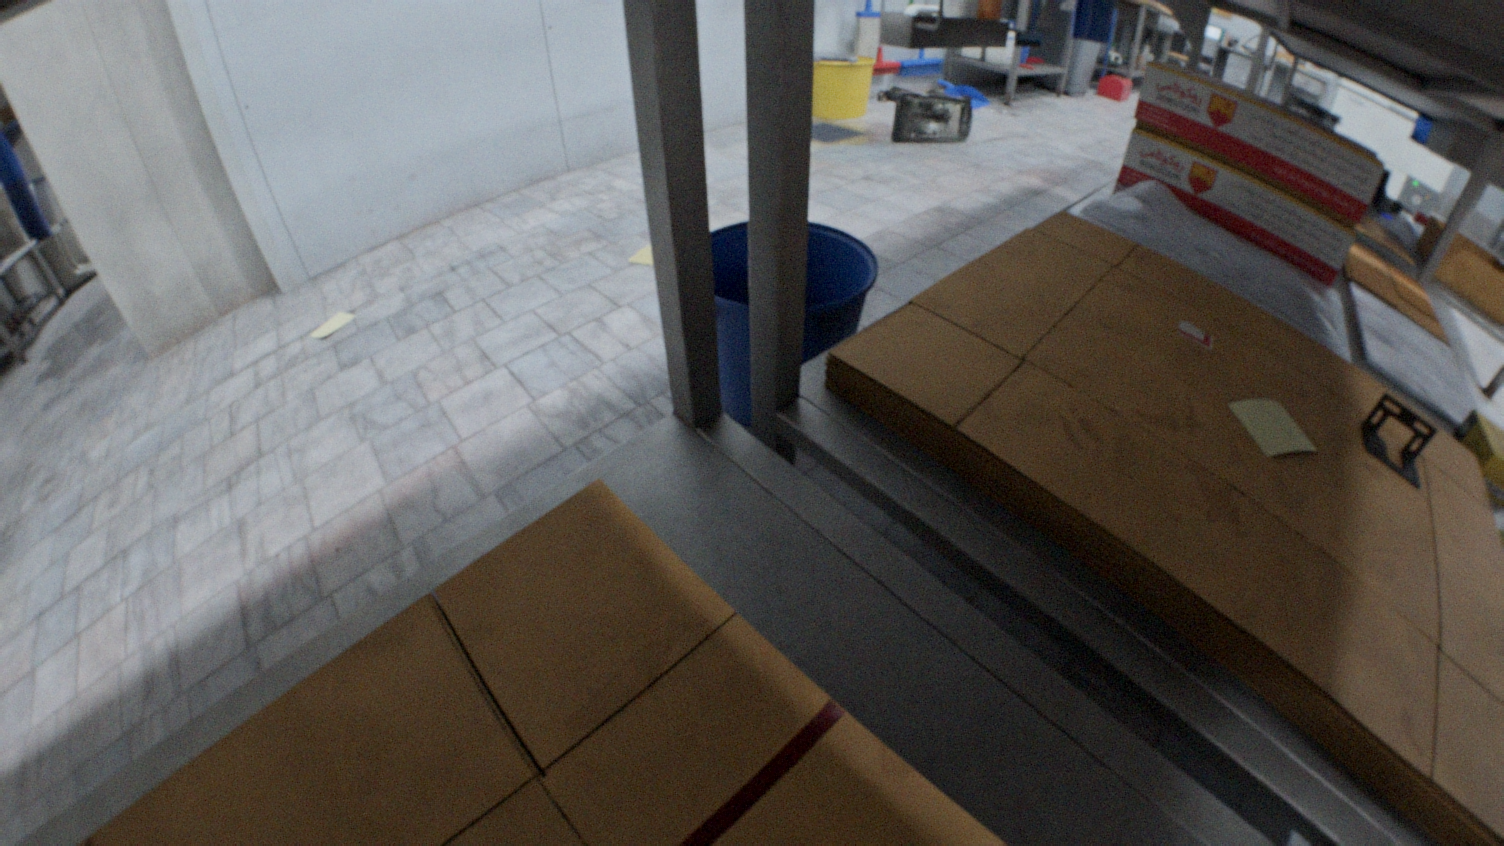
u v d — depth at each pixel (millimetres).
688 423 585
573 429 906
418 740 284
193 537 740
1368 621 309
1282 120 752
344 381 1036
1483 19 229
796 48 352
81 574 656
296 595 673
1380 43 632
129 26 704
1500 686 220
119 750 453
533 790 268
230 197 1183
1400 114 2381
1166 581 380
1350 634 306
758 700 308
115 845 187
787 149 404
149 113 874
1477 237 2834
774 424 613
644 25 318
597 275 1278
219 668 576
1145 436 485
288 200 1260
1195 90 877
